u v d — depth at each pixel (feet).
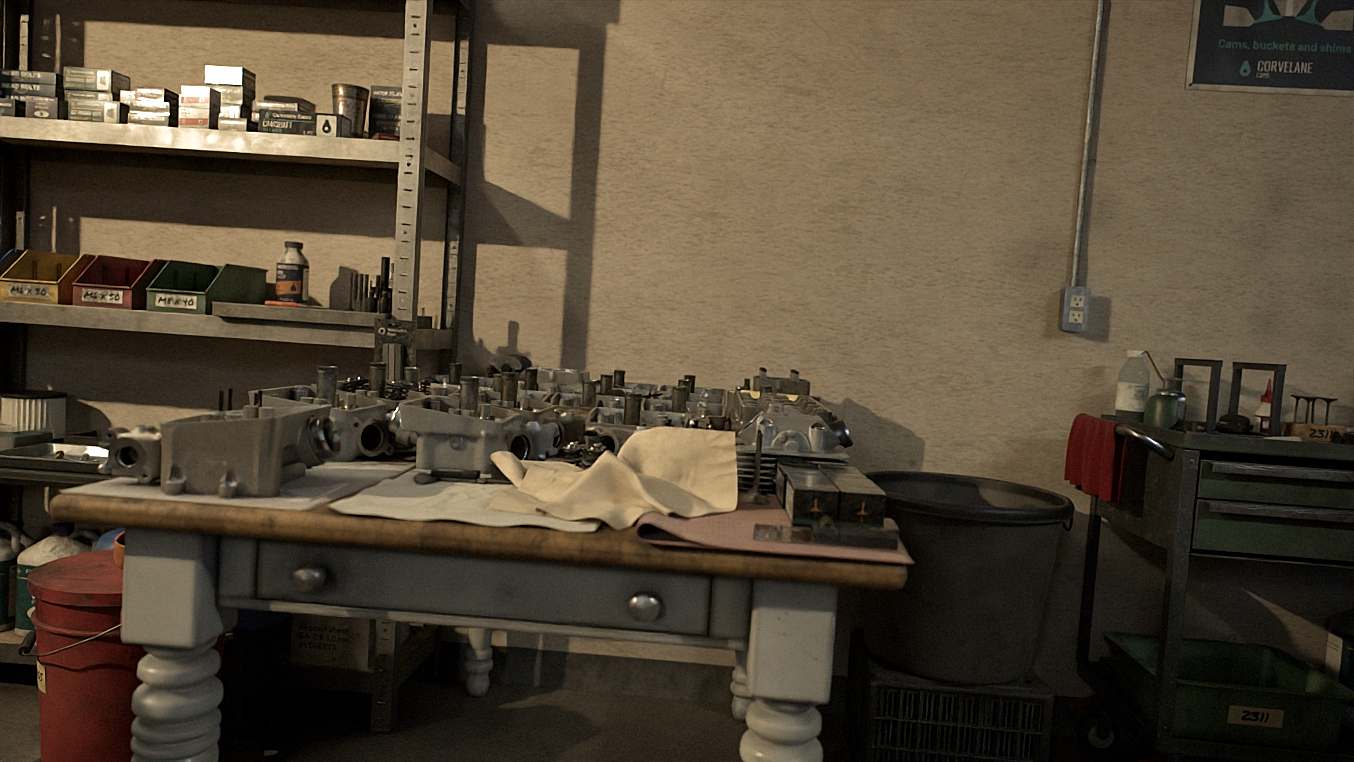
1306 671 6.937
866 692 6.739
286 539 3.240
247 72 7.638
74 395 8.376
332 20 8.054
